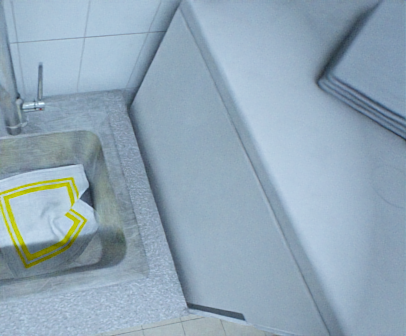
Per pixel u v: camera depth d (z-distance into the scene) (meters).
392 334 0.228
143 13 0.443
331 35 0.357
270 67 0.330
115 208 0.531
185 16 0.379
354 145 0.295
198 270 0.441
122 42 0.494
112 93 0.619
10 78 0.249
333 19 0.368
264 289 0.310
